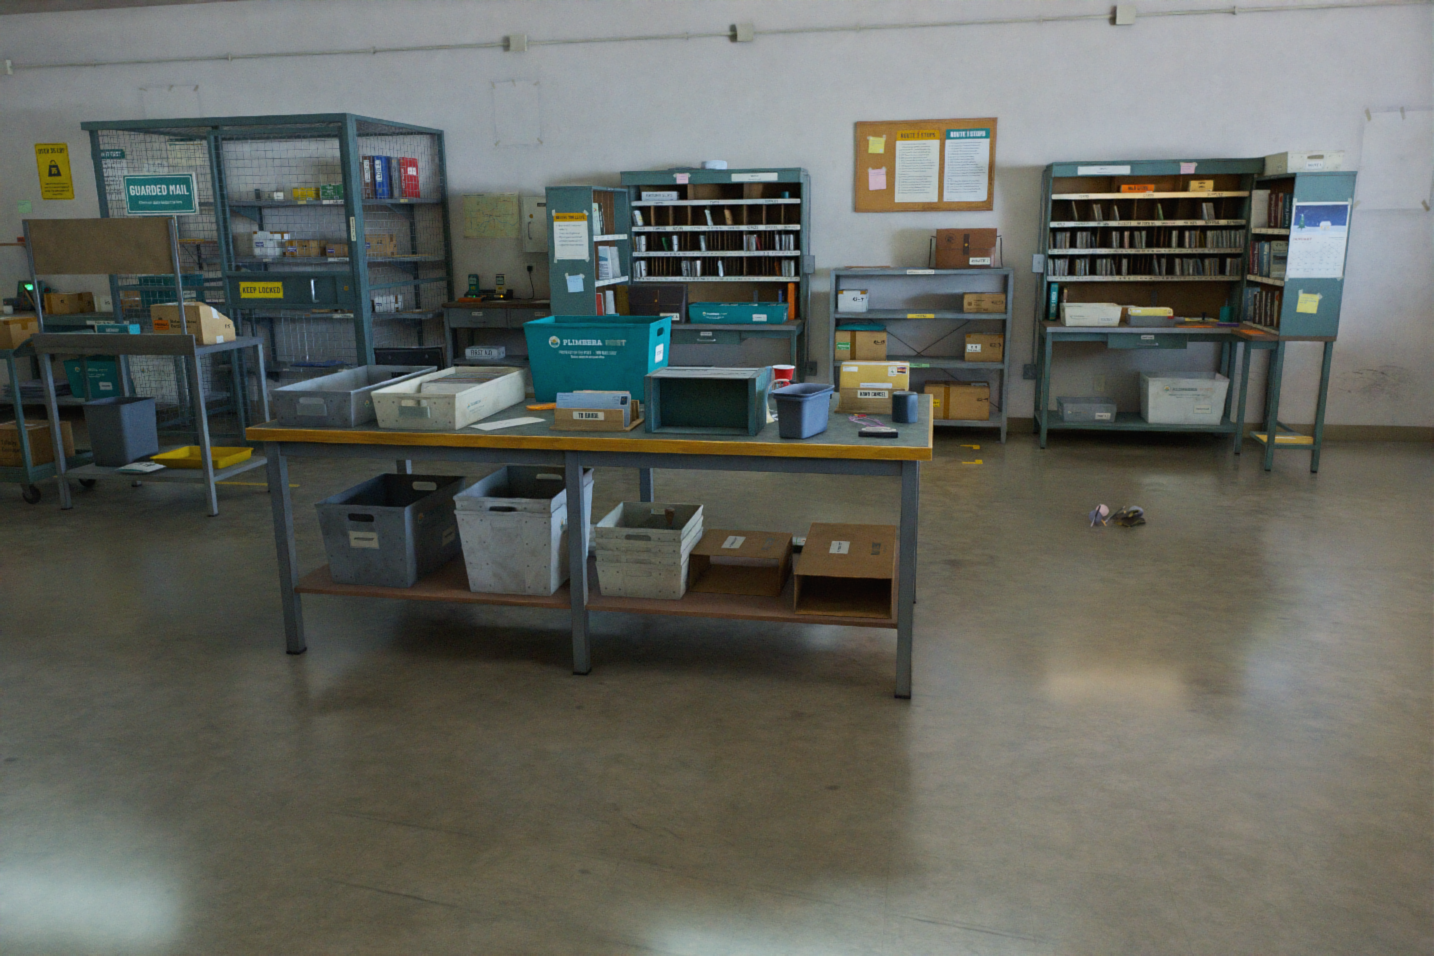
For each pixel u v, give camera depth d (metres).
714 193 7.562
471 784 2.882
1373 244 6.844
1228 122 6.851
